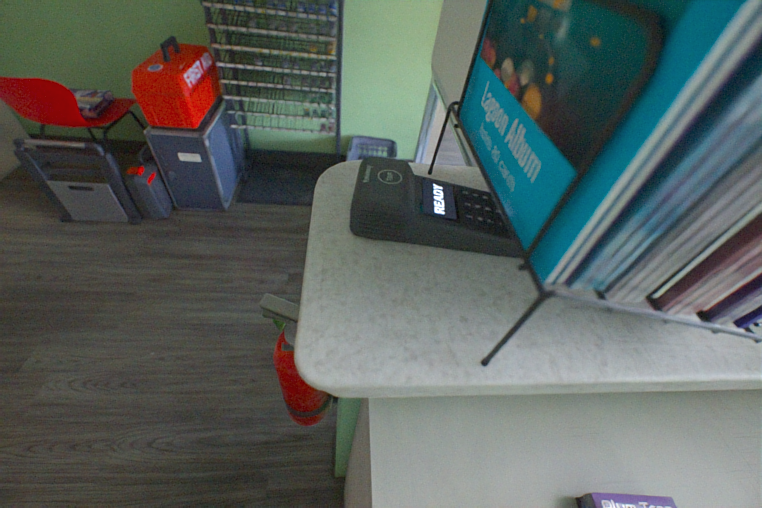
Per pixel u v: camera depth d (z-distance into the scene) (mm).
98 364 1269
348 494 820
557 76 196
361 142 2230
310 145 2257
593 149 157
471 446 407
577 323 297
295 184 2177
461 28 1035
